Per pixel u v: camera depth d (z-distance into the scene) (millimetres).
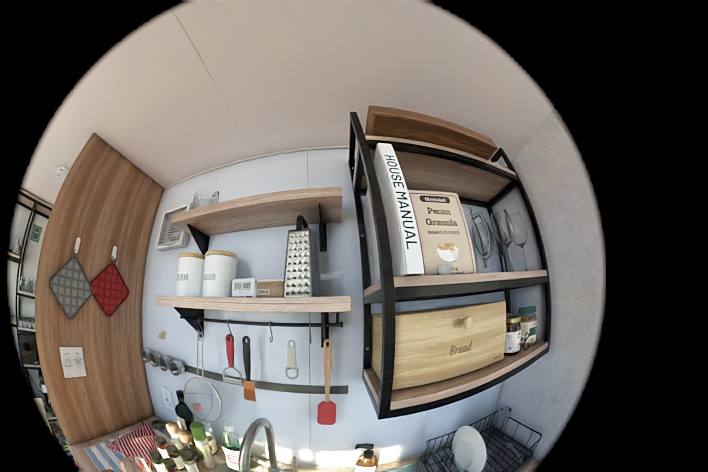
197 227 562
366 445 380
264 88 358
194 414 432
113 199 446
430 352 299
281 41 194
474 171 360
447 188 487
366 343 485
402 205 294
